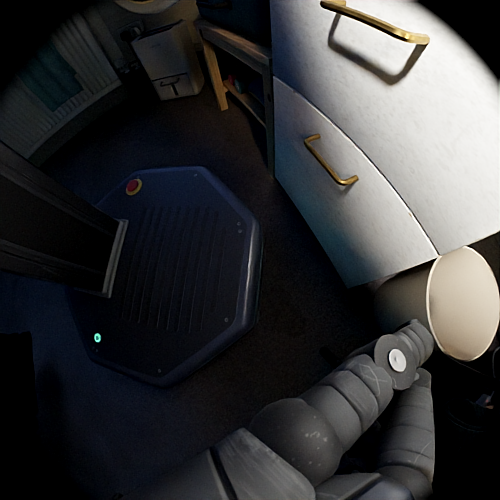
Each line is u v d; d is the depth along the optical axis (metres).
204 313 0.343
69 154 0.942
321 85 0.212
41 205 0.213
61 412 0.526
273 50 0.241
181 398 0.523
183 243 0.385
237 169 0.718
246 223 0.382
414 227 0.198
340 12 0.092
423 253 0.199
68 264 0.274
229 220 0.386
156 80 0.781
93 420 0.514
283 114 0.346
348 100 0.190
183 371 0.321
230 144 0.759
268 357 0.535
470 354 0.252
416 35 0.069
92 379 0.560
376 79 0.139
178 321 0.343
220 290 0.351
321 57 0.177
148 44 0.583
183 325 0.341
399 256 0.247
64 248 0.265
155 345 0.336
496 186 0.087
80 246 0.299
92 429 0.503
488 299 0.280
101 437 0.492
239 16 0.269
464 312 0.344
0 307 0.712
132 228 0.410
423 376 0.052
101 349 0.343
